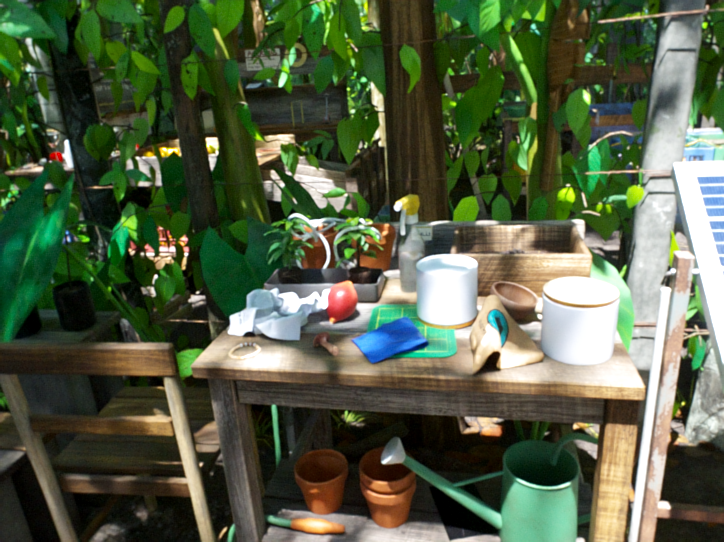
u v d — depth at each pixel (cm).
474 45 158.2
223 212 230.3
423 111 163.8
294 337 113.7
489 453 196.2
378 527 126.6
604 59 613.9
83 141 189.7
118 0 151.1
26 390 171.7
